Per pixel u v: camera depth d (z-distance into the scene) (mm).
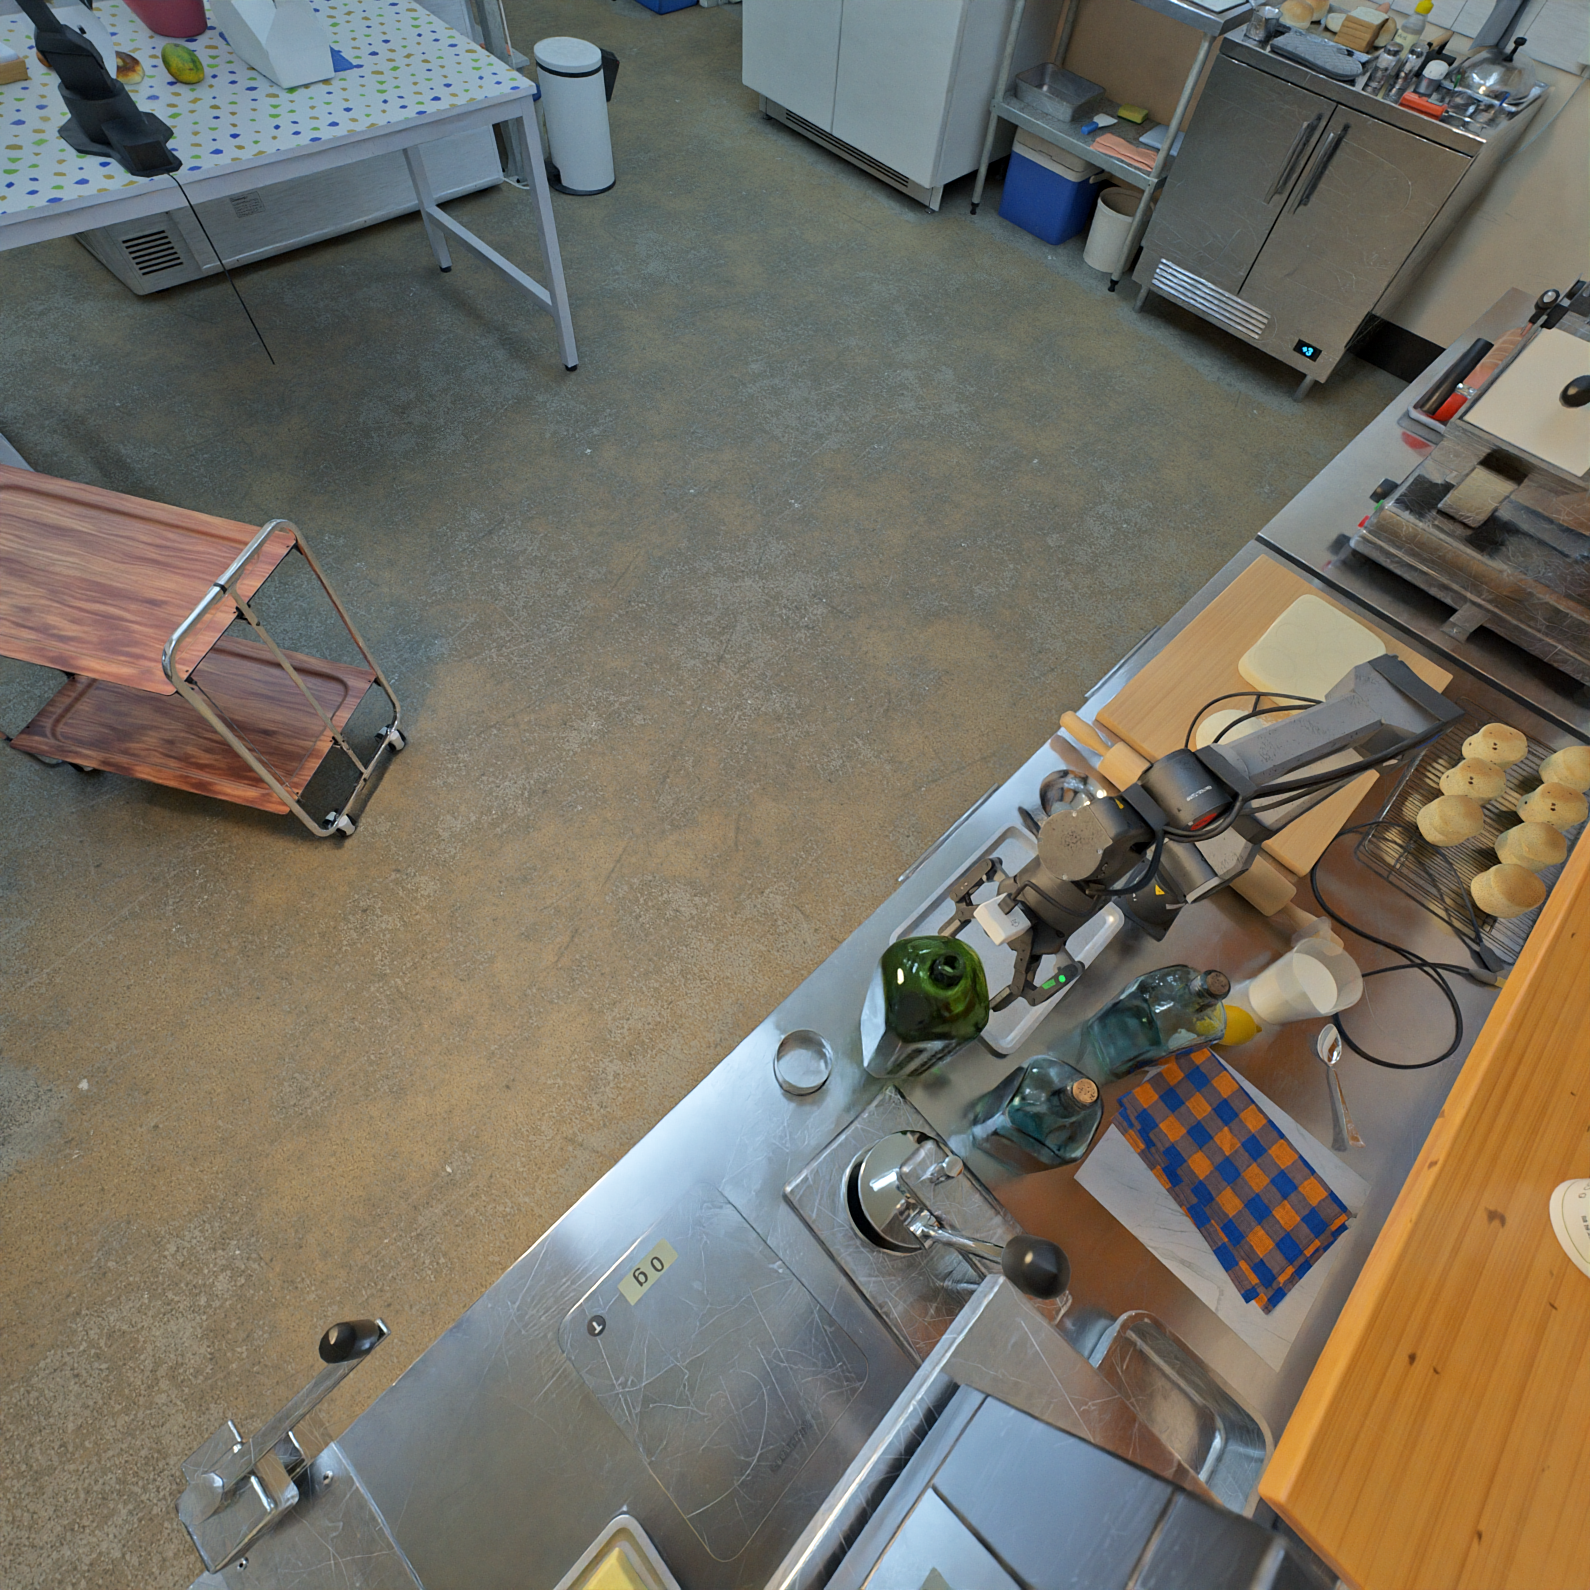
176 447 2598
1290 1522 420
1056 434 3041
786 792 2173
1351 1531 411
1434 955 1092
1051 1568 235
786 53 3699
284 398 2758
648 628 2405
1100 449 3021
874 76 3479
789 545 2625
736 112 4100
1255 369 3380
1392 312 3253
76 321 2845
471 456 2701
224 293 3003
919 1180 680
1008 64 3345
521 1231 1621
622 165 3738
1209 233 3082
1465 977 1080
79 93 1847
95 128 1875
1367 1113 979
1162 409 3182
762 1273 823
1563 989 569
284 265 3122
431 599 2388
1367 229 2767
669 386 2975
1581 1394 450
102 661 1442
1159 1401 816
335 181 3078
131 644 1482
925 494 2807
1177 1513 207
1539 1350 458
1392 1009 1048
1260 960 1065
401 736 2107
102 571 1557
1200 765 667
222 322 2921
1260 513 2923
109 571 1558
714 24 4586
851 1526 393
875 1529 367
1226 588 1382
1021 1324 440
